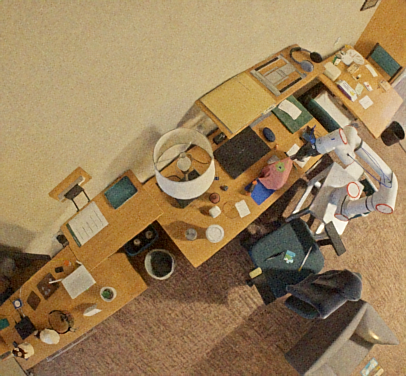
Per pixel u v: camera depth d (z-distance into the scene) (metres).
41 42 0.409
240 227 1.479
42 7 0.332
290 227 1.734
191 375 1.874
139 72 0.752
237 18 0.799
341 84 1.719
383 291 2.038
